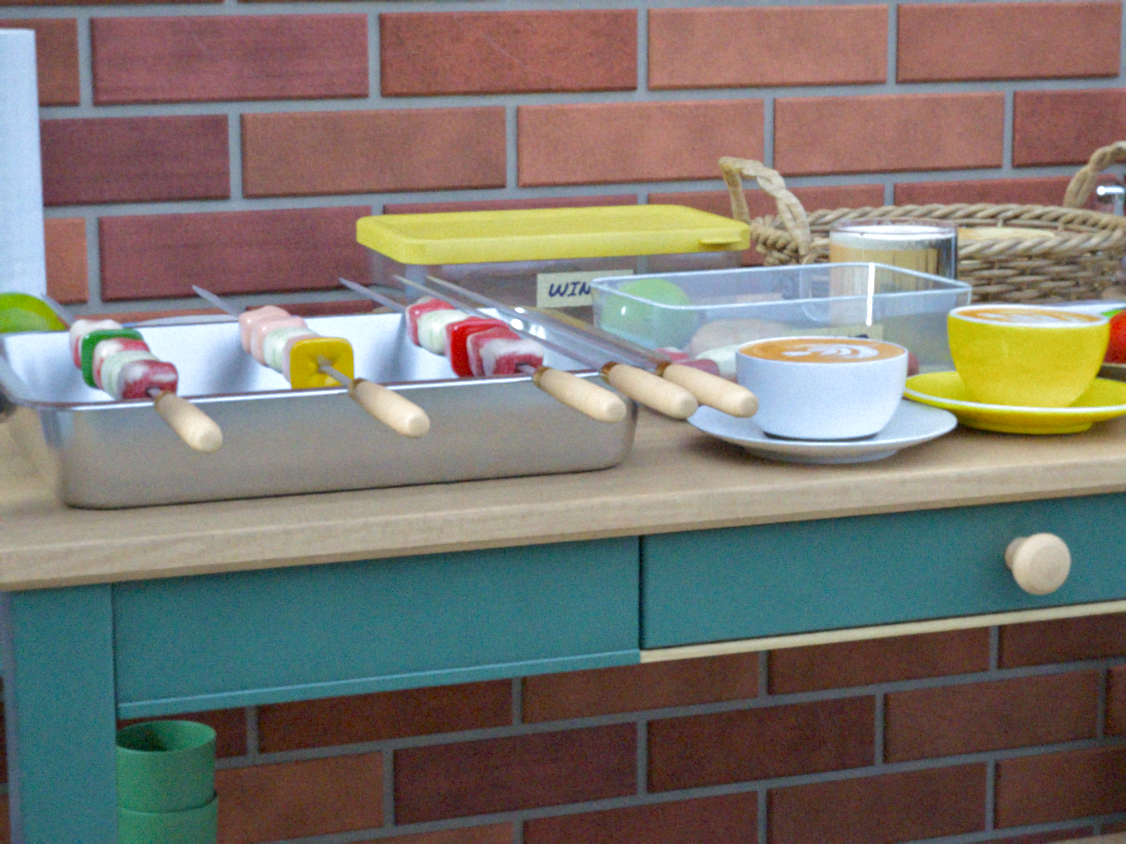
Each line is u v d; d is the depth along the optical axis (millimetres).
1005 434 1500
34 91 1777
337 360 1380
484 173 2043
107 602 1267
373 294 1650
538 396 1370
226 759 2062
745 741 2213
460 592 1338
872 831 2272
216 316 1643
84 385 1516
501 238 1765
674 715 2192
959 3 2161
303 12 1976
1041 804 2328
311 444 1335
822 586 1408
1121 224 1974
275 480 1335
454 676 1342
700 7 2084
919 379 1562
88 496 1306
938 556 1429
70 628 1262
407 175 2021
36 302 1704
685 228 1812
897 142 2161
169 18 1937
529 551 1347
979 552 1438
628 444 1407
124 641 1281
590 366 1378
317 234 2006
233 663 1303
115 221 1949
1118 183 2113
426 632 1335
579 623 1364
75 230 1940
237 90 1964
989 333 1483
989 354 1487
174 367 1317
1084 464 1430
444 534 1308
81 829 1282
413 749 2111
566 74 2051
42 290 1800
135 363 1318
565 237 1778
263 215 1988
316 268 2010
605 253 1788
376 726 2094
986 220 2088
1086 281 1917
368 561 1318
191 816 1790
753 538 1388
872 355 1437
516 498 1338
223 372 1544
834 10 2121
